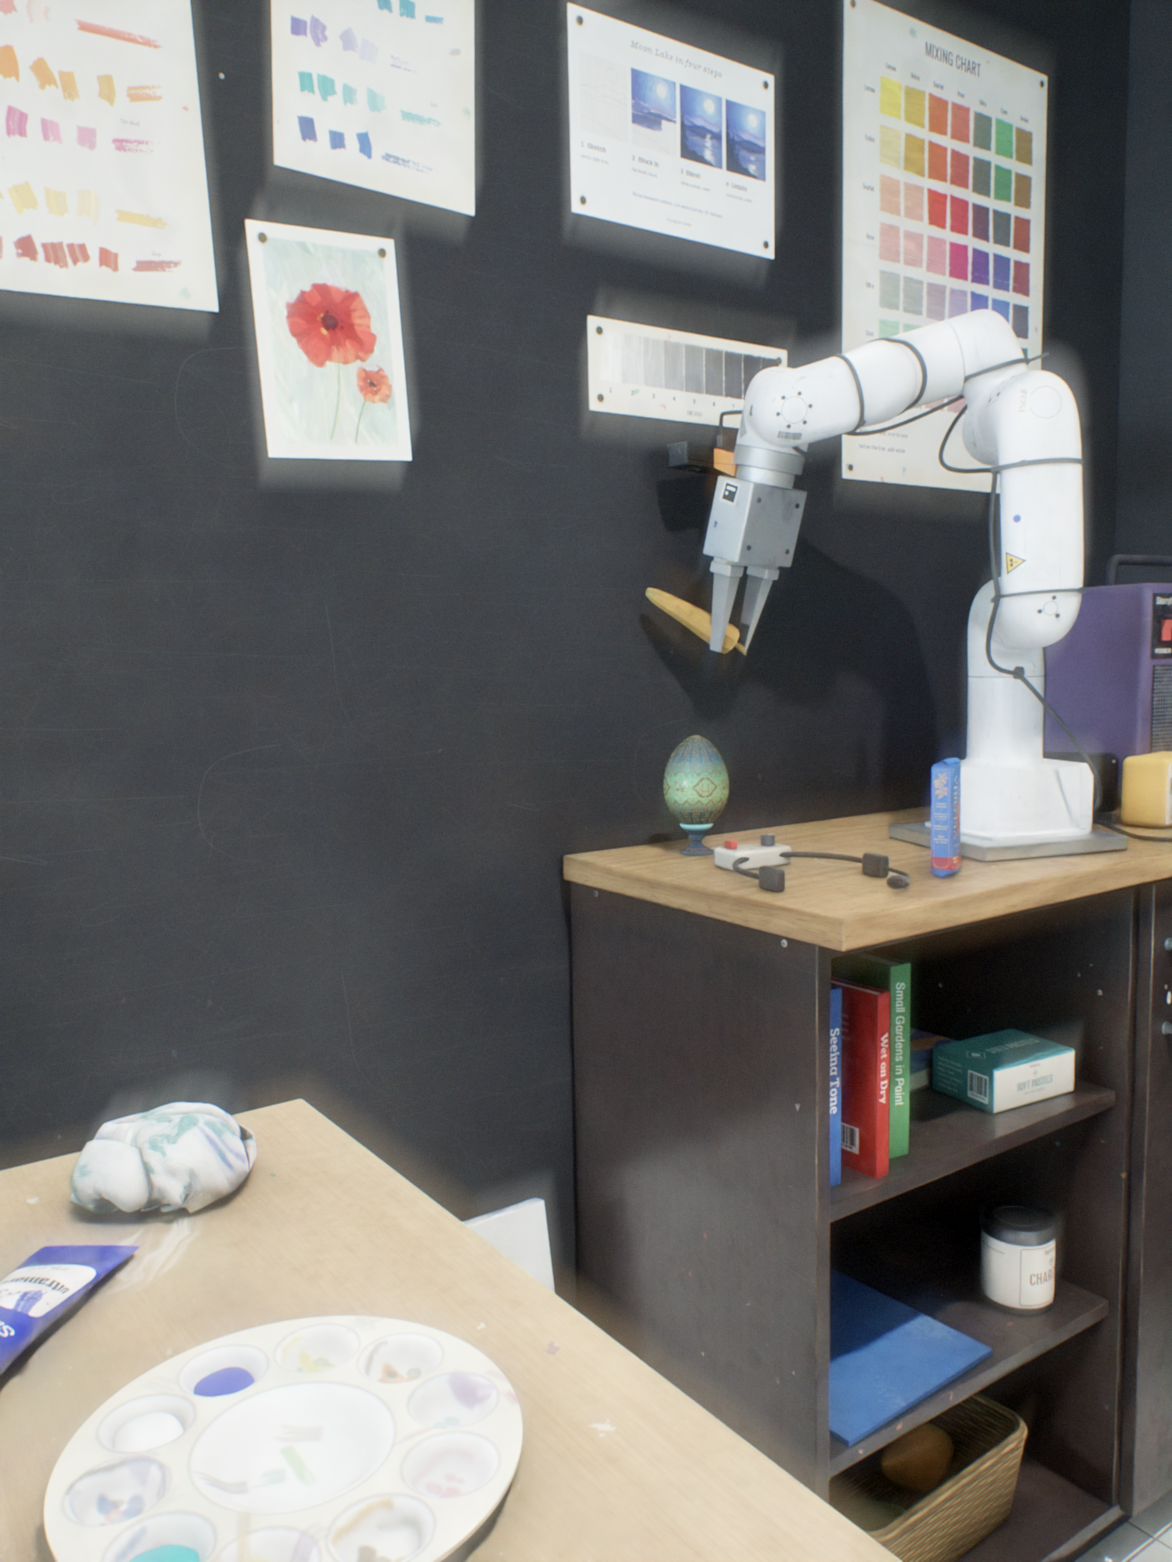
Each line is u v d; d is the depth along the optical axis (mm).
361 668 1188
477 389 1237
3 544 995
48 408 1006
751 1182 1130
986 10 1641
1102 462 1883
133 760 1069
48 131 987
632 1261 1303
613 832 1385
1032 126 1714
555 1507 429
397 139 1163
